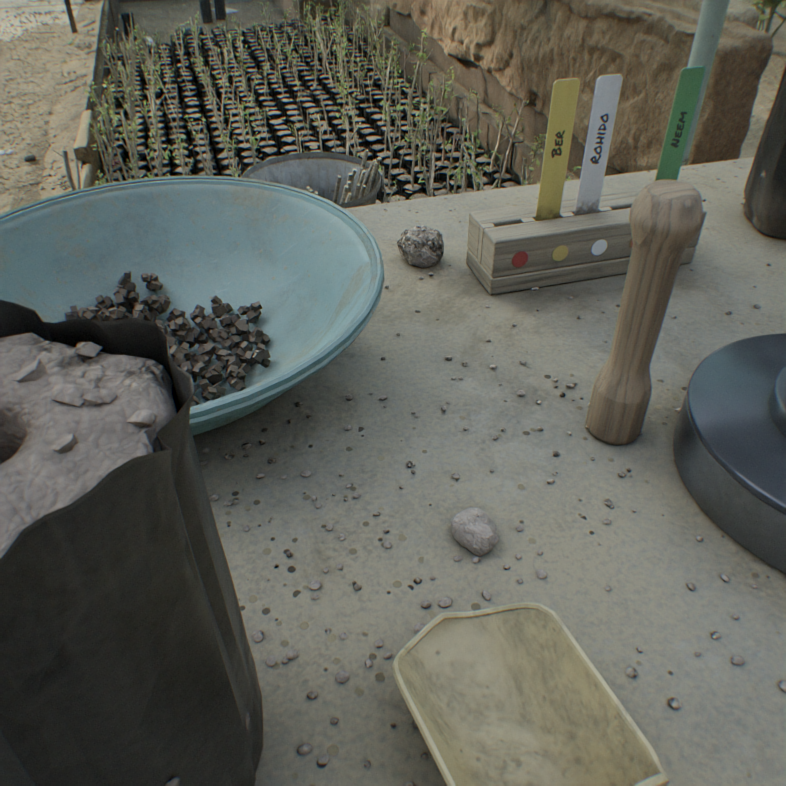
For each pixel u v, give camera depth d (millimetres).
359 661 285
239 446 384
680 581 313
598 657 286
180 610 161
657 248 311
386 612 303
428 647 271
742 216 595
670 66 2009
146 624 151
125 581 141
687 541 331
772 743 258
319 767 253
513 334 464
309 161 1326
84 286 465
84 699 145
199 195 489
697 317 477
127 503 134
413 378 428
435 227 586
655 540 331
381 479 364
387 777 251
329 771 252
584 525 339
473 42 3249
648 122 2137
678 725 264
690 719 266
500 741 254
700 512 344
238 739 206
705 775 250
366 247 414
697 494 344
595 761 237
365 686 277
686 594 308
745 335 460
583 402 410
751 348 390
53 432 146
